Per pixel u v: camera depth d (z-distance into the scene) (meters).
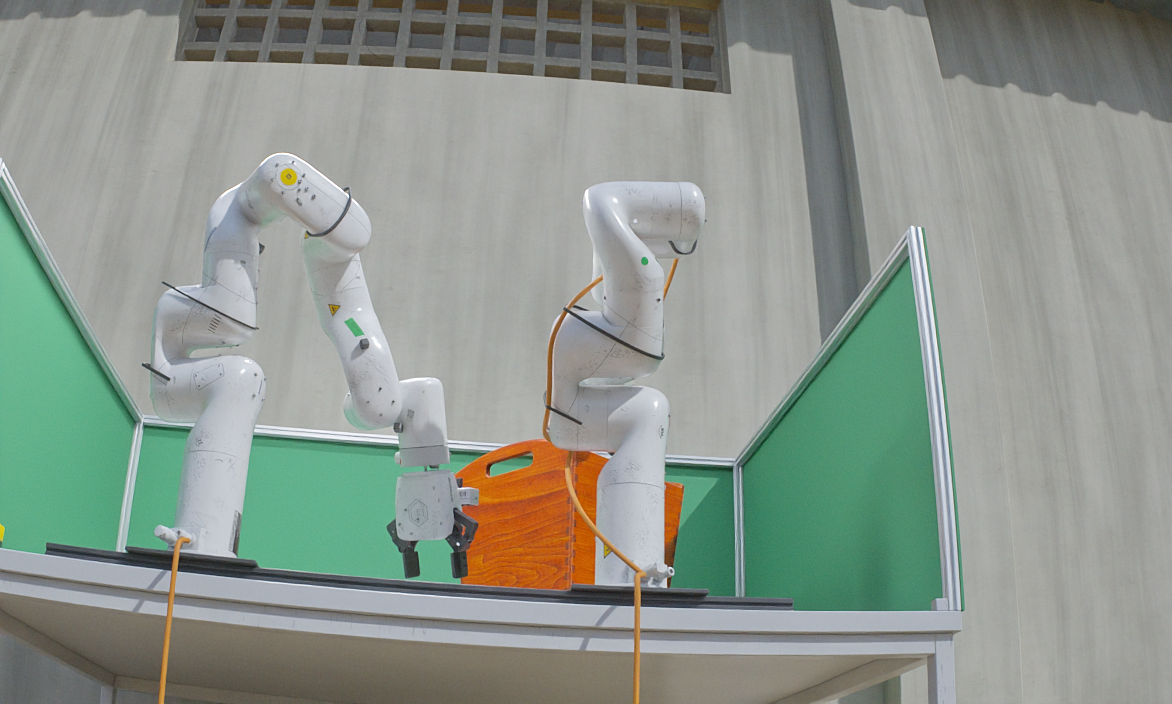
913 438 1.669
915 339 1.691
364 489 2.573
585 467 1.879
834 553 1.981
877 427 1.827
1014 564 2.685
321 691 2.165
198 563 1.355
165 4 3.337
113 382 2.328
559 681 1.842
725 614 1.398
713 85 3.540
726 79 3.453
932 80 3.344
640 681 1.823
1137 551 2.851
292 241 3.008
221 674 2.047
